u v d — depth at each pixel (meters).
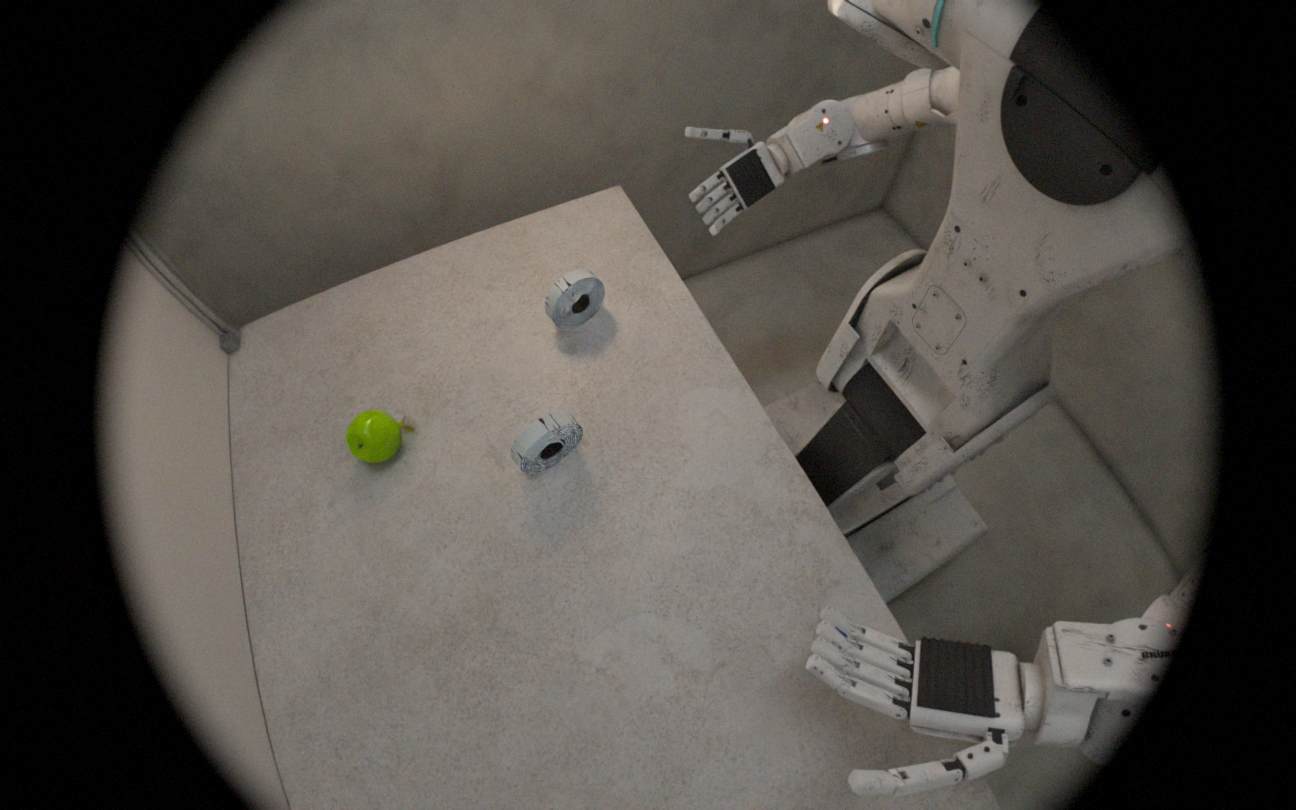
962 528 1.047
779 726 0.612
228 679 0.573
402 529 0.731
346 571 0.702
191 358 0.761
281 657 0.644
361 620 0.671
